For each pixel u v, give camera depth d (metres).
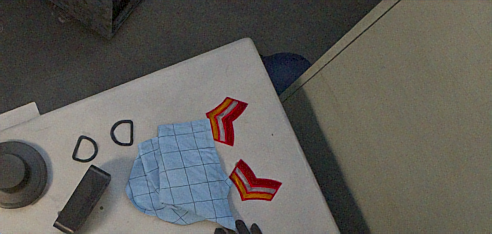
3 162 0.755
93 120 0.812
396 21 0.616
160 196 0.780
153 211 0.794
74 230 0.728
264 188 0.803
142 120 0.812
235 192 0.804
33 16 1.699
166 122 0.811
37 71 1.687
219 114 0.810
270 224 0.800
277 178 0.805
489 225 0.606
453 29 0.542
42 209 0.802
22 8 1.701
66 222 0.729
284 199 0.803
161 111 0.812
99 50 1.691
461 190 0.627
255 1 1.701
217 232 0.795
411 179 0.711
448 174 0.637
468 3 0.512
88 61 1.689
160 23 1.697
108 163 0.807
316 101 0.870
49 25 1.697
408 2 0.586
